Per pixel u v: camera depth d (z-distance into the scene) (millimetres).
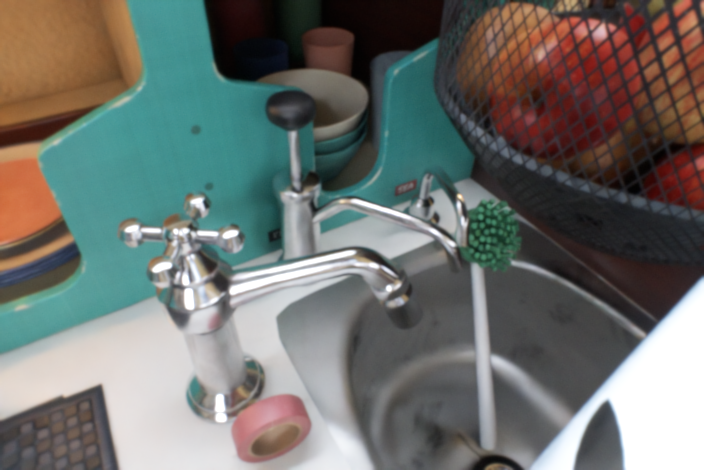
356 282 455
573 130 213
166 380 377
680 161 273
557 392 515
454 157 549
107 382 374
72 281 390
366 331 463
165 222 260
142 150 352
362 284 453
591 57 203
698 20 162
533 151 223
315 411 359
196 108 355
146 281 424
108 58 714
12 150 524
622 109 213
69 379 375
